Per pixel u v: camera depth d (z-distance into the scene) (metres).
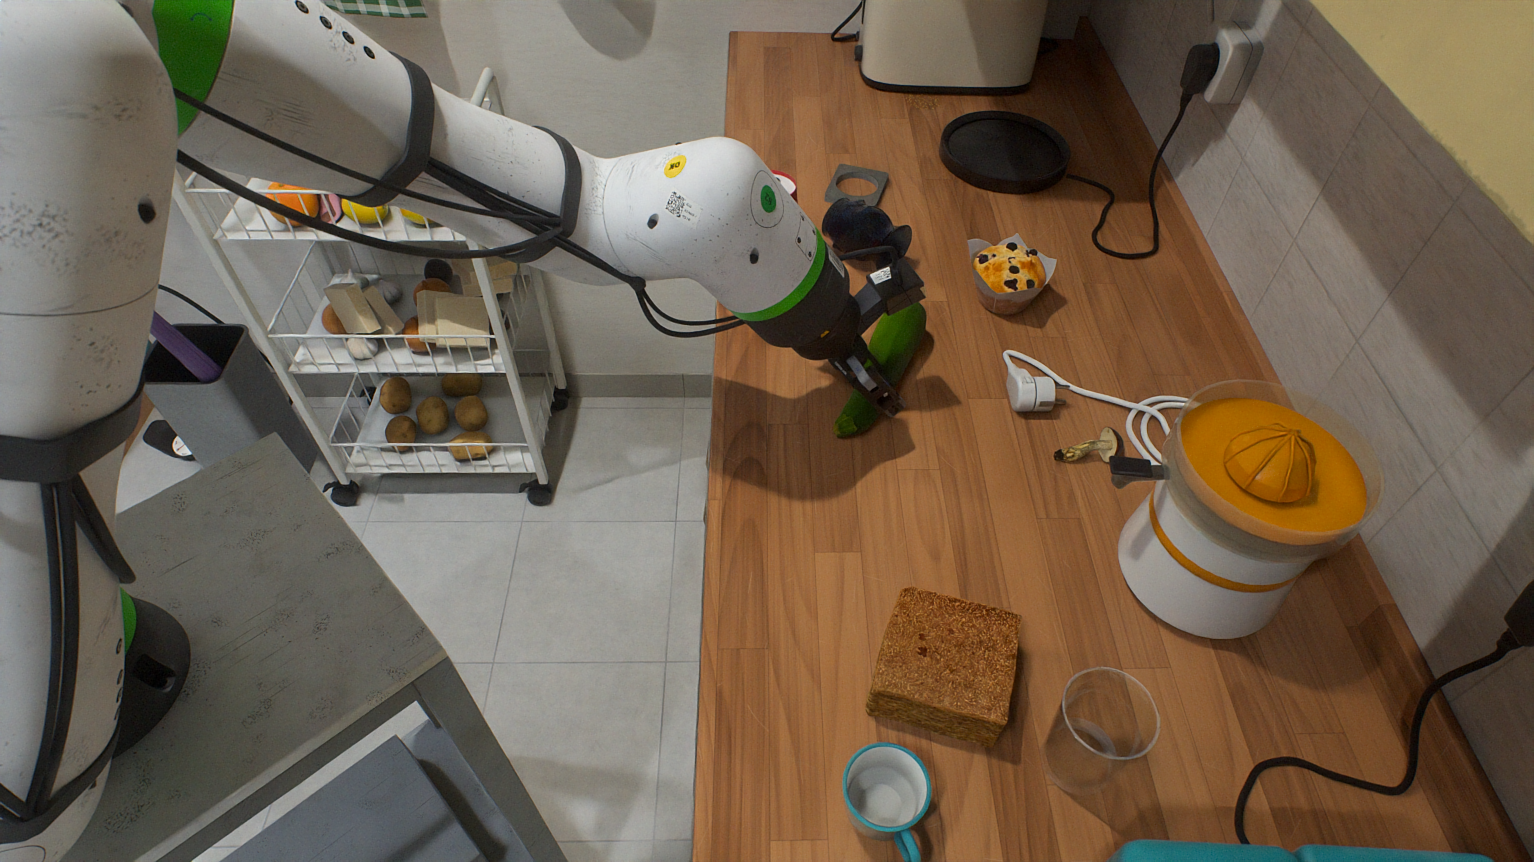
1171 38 1.175
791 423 0.922
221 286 1.867
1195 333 1.034
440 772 1.348
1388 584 0.770
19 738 0.433
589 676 1.692
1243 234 1.002
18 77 0.286
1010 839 0.663
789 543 0.827
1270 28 0.947
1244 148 0.999
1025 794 0.685
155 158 0.336
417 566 1.834
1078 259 1.115
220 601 0.790
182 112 0.472
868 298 0.844
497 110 1.542
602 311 1.953
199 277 1.847
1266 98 0.955
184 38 0.452
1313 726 0.728
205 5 0.457
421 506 1.931
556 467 2.012
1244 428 0.735
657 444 2.066
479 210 0.586
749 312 0.744
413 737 1.381
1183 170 1.144
